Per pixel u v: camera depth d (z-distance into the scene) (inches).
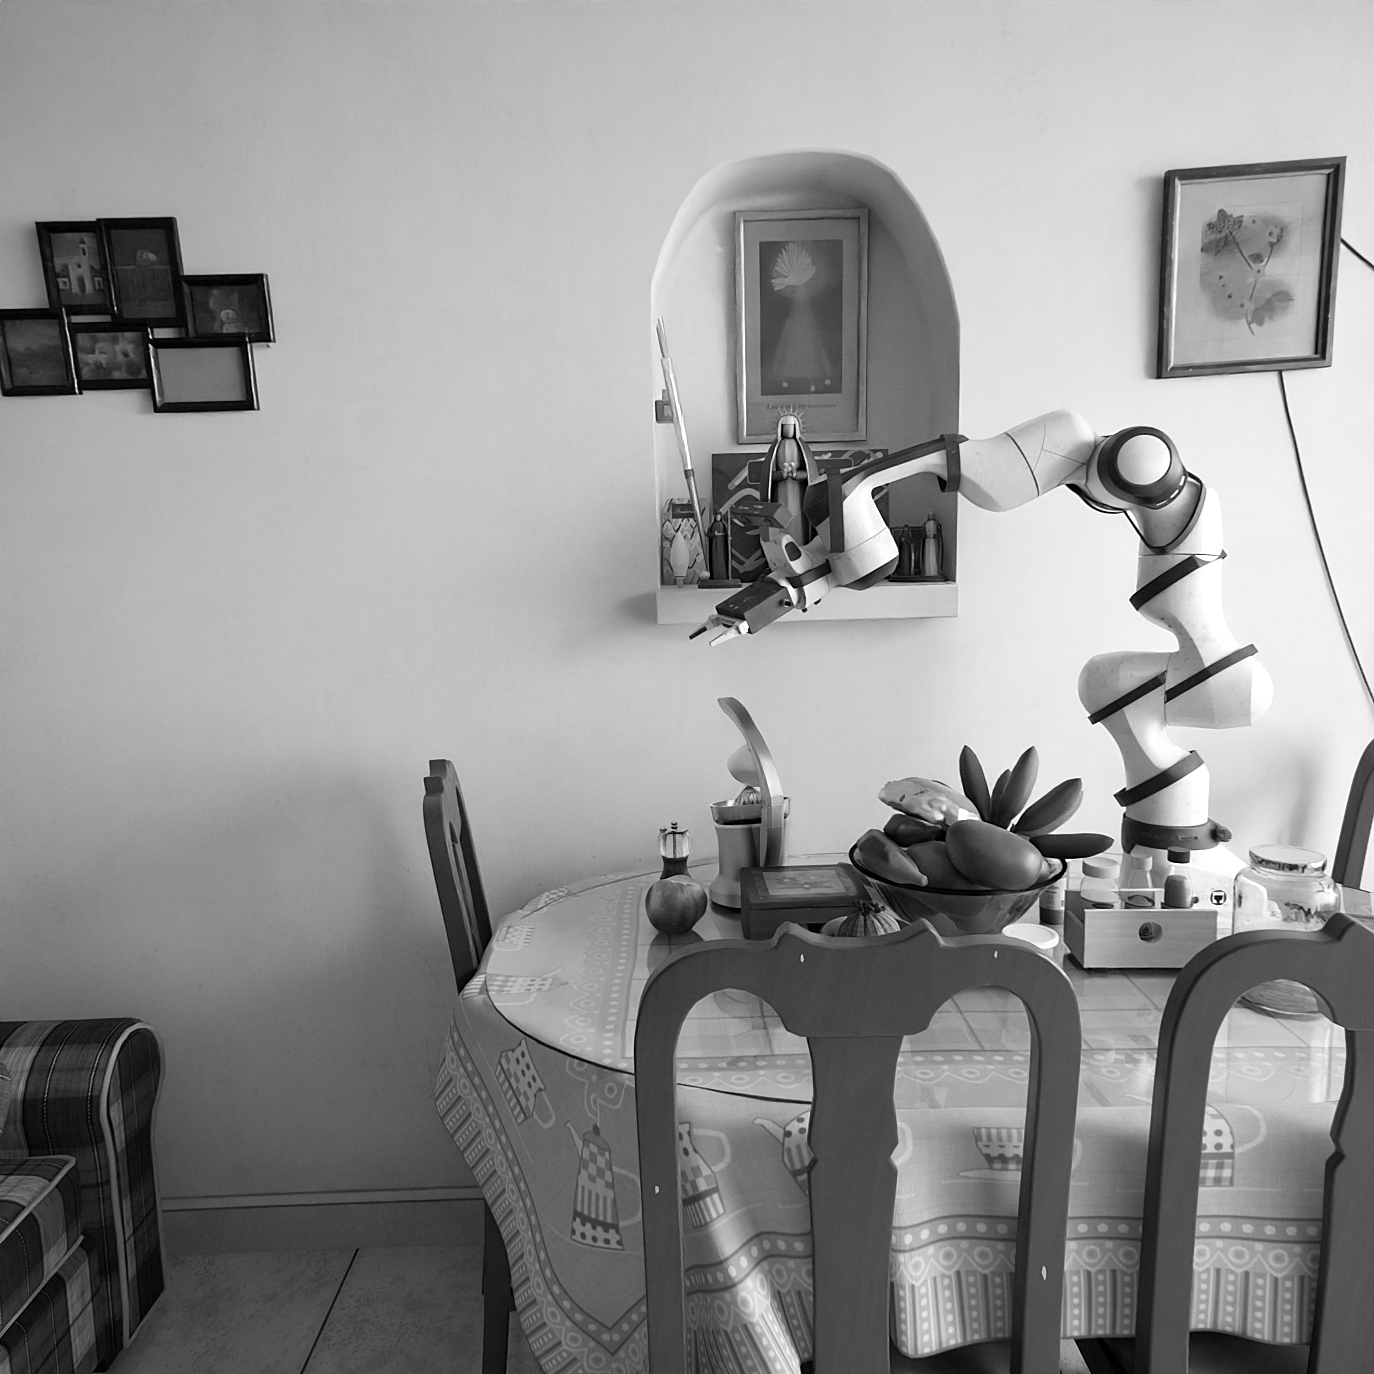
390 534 75.11
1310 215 71.49
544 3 70.19
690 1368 45.25
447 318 73.00
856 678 76.62
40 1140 66.78
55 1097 66.42
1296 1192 42.39
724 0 70.17
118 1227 68.39
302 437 74.15
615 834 78.29
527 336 73.17
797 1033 38.54
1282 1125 42.26
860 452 81.95
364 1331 74.18
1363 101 71.14
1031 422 62.73
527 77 70.82
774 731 77.18
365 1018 80.34
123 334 72.73
